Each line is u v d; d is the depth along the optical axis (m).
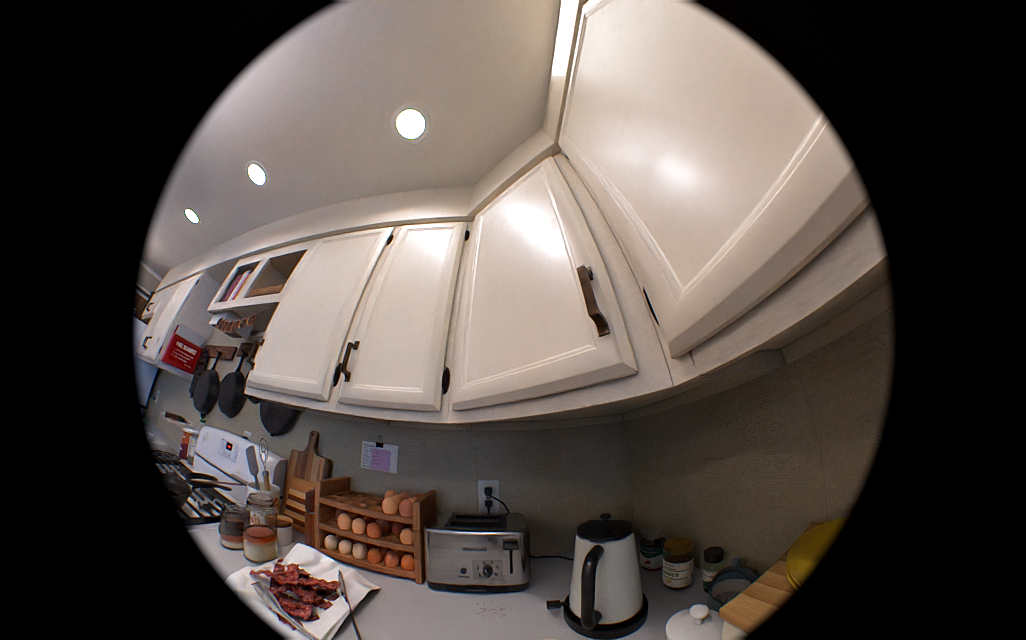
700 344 0.161
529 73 0.470
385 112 0.536
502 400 0.339
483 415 0.376
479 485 0.618
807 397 0.162
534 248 0.423
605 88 0.219
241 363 0.663
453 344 0.534
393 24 0.239
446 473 0.631
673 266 0.178
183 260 0.663
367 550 0.366
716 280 0.124
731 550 0.205
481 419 0.376
